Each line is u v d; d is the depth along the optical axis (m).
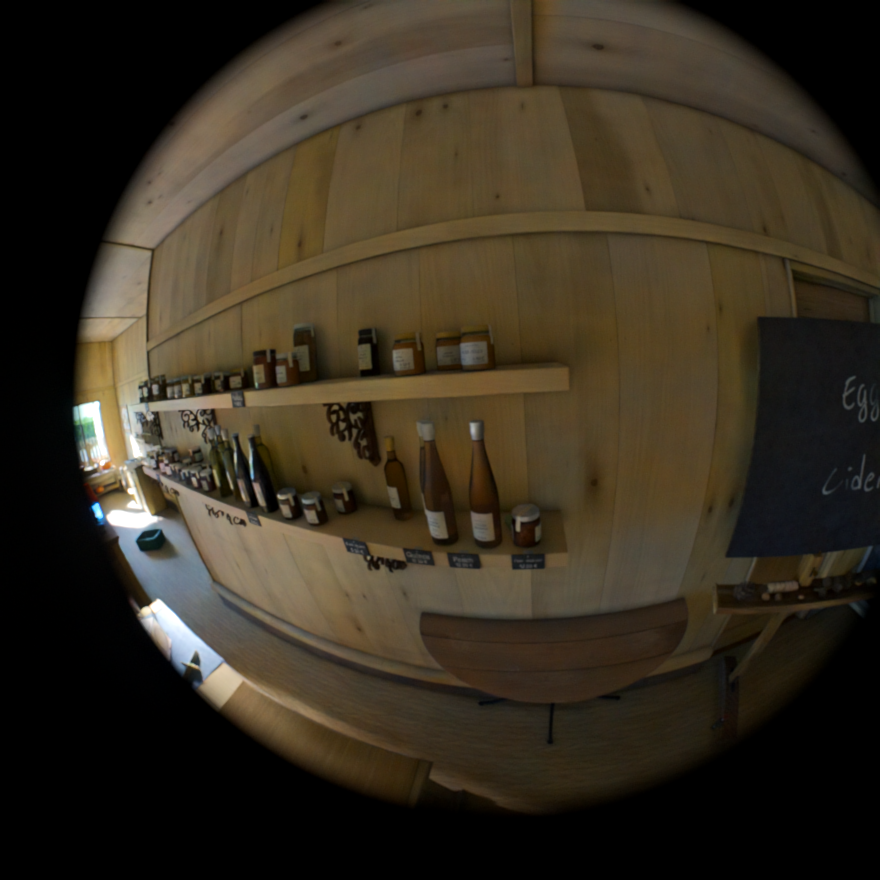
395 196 0.753
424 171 0.734
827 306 0.702
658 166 0.662
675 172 0.658
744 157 0.598
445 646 0.789
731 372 0.737
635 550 0.848
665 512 0.819
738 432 0.759
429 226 0.743
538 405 0.808
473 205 0.742
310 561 1.005
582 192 0.706
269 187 0.776
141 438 2.165
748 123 0.536
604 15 0.294
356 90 0.561
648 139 0.646
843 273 0.583
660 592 0.869
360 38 0.338
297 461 0.921
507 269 0.763
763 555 0.650
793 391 0.583
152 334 0.977
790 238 0.628
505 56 0.505
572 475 0.828
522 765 0.577
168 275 0.899
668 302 0.731
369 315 0.814
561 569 0.880
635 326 0.752
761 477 0.660
